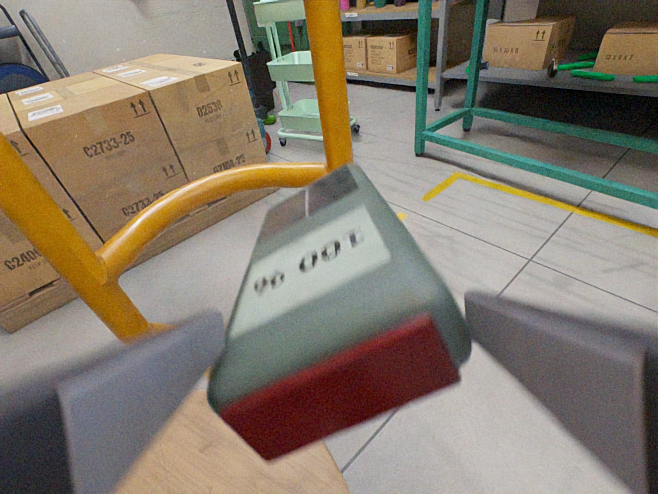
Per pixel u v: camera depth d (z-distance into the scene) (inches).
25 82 97.66
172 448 13.01
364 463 28.90
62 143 43.14
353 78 117.76
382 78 108.56
